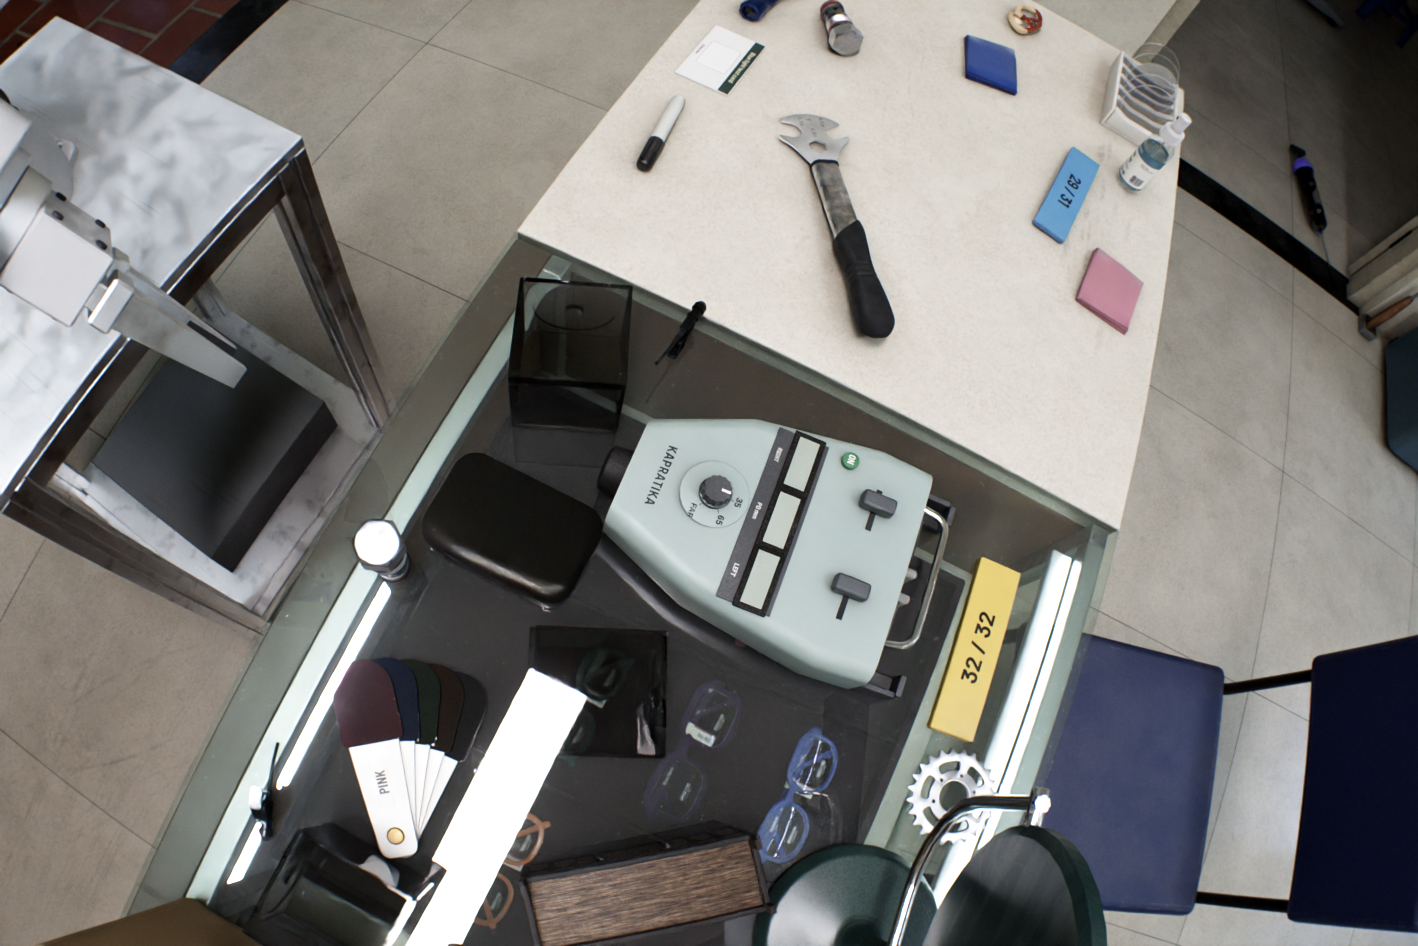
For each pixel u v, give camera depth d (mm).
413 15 1873
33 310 614
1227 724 1587
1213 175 2177
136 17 1765
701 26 775
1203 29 2493
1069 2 1795
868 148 750
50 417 588
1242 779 1549
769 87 758
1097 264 743
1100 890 1000
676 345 630
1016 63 841
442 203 1693
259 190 704
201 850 477
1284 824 1528
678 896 465
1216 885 1460
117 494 1239
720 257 680
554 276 663
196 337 357
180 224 665
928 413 663
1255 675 1638
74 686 1250
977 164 769
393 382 1546
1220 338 1945
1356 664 891
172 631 1322
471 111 1788
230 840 484
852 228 682
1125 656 1122
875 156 748
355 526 572
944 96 796
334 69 1780
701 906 465
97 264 302
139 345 659
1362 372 2036
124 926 352
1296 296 2075
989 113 800
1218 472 1798
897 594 543
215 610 1076
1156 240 784
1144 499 1733
